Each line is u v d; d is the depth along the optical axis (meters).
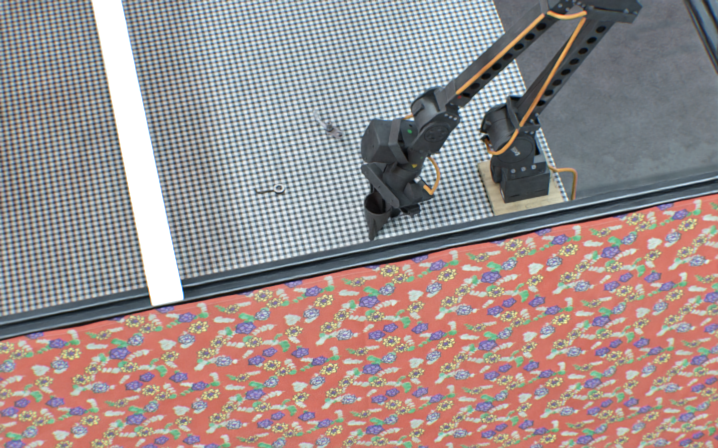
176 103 3.520
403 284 2.124
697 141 4.348
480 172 3.391
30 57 3.601
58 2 3.689
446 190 3.377
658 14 4.597
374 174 3.244
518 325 2.256
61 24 3.652
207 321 2.094
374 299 2.138
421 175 3.399
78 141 3.469
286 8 3.664
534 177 3.298
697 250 2.219
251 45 3.606
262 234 3.326
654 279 2.249
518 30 3.032
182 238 3.325
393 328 2.193
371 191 3.311
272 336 2.150
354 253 2.100
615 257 2.185
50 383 2.125
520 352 2.309
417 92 3.522
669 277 2.253
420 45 3.595
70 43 3.621
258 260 3.292
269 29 3.630
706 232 2.192
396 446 2.420
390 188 3.244
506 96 3.510
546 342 2.308
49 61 3.593
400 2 3.666
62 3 3.687
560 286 2.211
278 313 2.115
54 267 3.293
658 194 2.145
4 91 3.549
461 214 3.343
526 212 2.125
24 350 2.060
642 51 4.524
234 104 3.515
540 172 3.281
